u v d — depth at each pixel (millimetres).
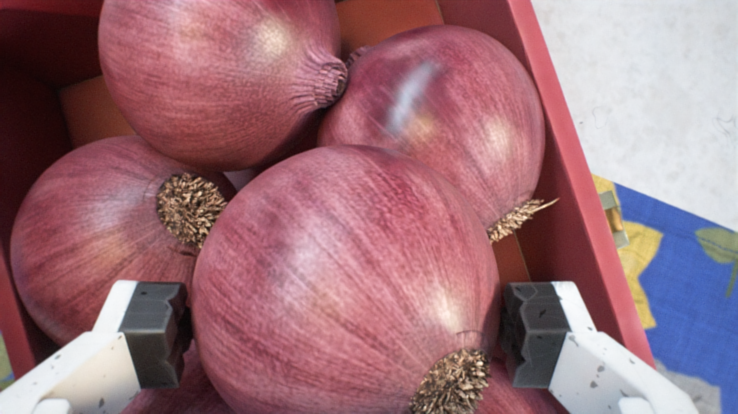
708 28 278
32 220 166
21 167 208
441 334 117
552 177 199
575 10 276
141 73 153
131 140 183
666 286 269
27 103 228
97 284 160
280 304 114
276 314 114
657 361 267
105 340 115
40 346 184
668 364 267
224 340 120
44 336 188
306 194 122
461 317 119
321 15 168
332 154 132
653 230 270
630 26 276
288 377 115
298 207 120
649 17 277
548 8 276
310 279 113
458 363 119
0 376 257
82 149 180
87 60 241
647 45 276
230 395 126
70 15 202
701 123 275
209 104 155
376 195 121
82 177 167
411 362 115
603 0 277
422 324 115
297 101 167
